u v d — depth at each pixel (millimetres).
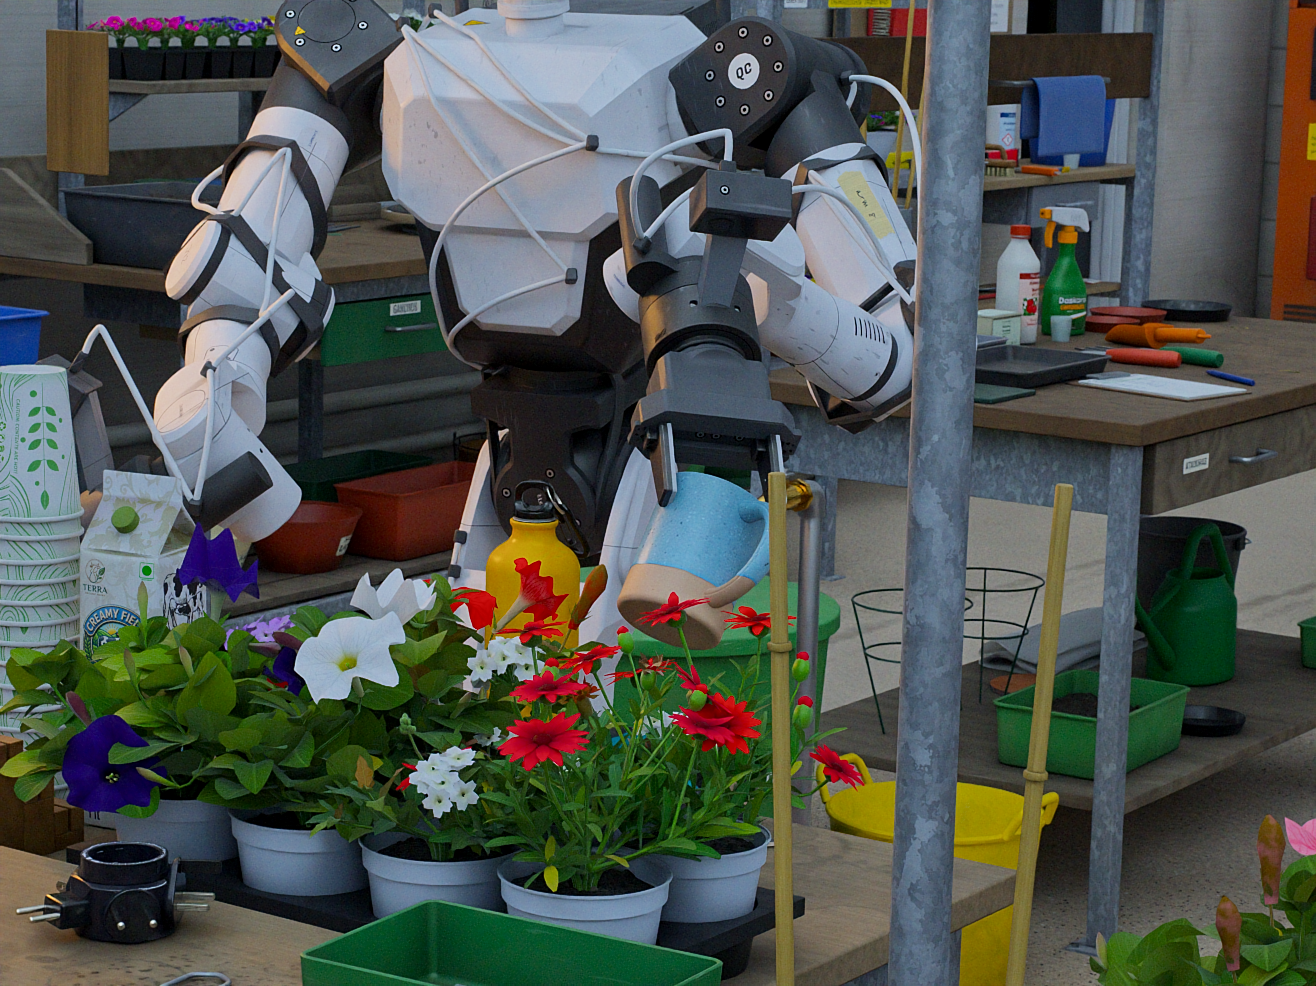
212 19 6437
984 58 1378
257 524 2568
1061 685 5130
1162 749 5017
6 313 5679
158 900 1931
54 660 2185
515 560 2230
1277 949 1847
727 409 2345
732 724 2000
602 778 2154
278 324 2758
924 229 1391
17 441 2372
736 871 2055
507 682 2128
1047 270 11200
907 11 9007
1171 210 10730
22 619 2389
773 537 1593
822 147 2699
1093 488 4708
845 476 4953
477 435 7610
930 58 1379
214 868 1949
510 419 2906
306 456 6946
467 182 2798
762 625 2080
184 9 6738
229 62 6353
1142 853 5287
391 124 2832
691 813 1967
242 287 2740
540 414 2891
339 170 2876
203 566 2195
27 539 2377
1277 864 1861
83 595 2358
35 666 2188
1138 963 2011
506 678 2133
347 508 6305
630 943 1795
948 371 1395
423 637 2239
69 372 2565
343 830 2027
